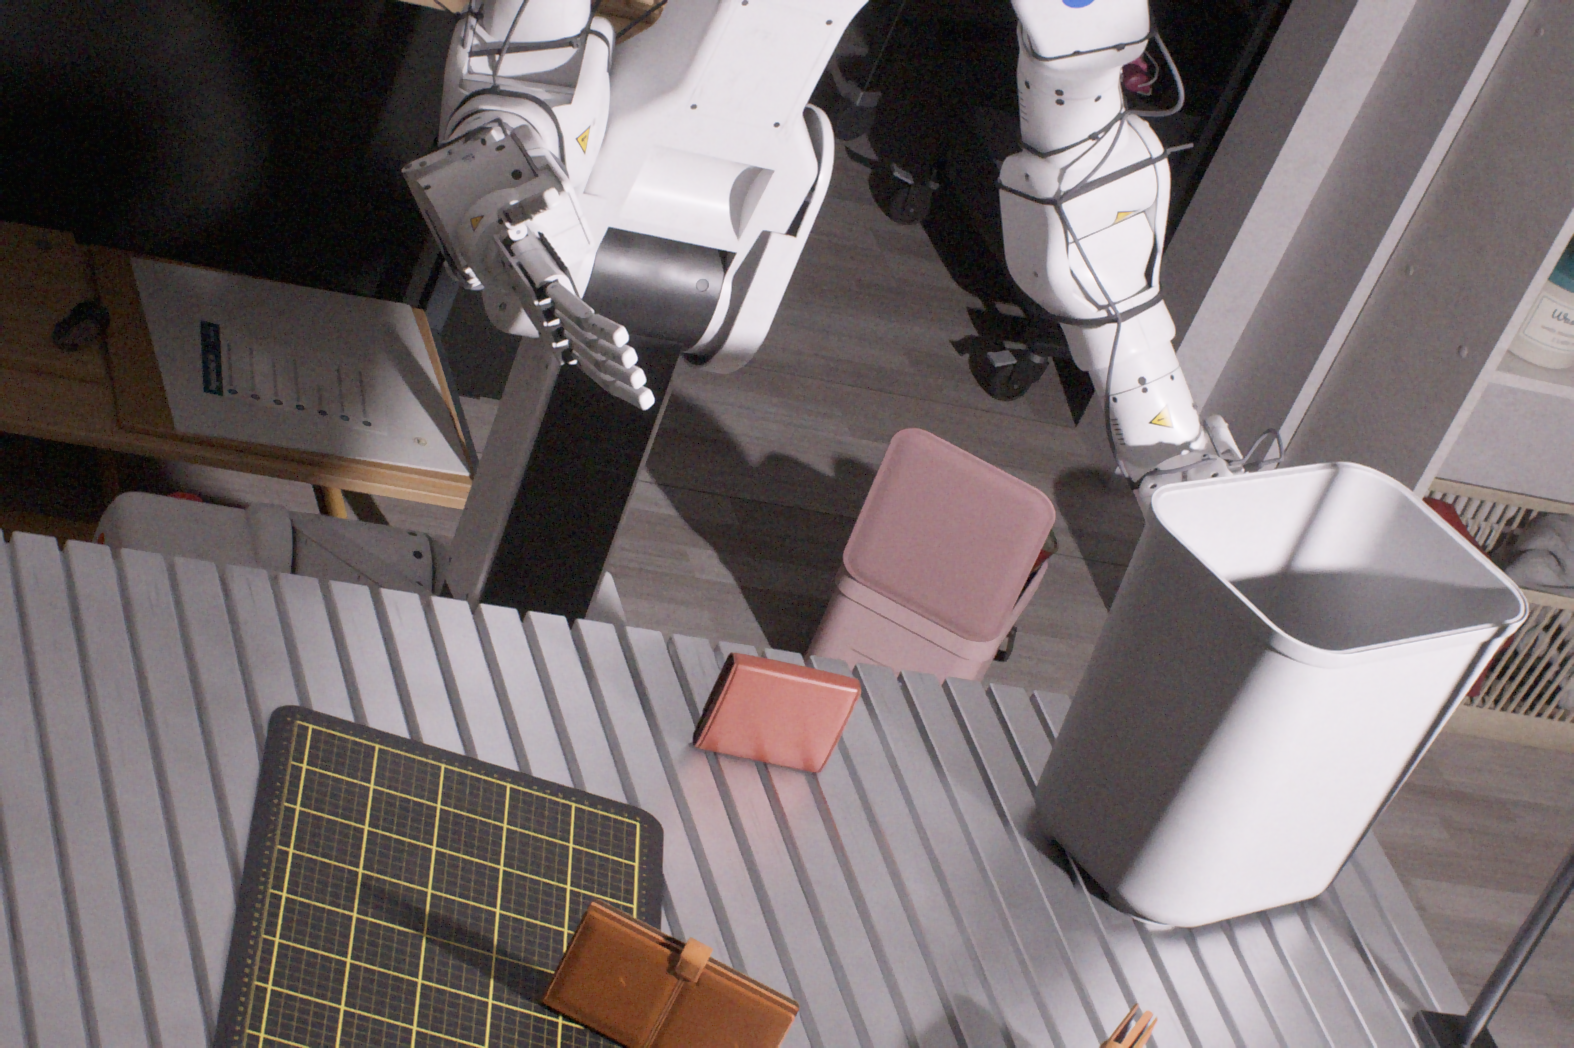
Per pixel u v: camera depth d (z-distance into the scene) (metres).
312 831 2.821
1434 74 4.968
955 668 4.617
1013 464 5.358
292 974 2.688
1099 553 5.247
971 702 3.283
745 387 5.262
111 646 2.915
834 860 3.030
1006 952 3.014
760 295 3.403
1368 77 5.089
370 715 2.963
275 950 2.701
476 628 3.129
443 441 4.511
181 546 3.815
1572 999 4.787
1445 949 4.774
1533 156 4.778
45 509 4.455
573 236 2.945
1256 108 5.202
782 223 3.379
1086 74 3.365
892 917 2.997
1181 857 3.061
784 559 4.946
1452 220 4.915
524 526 3.481
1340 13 5.049
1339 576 3.237
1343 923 3.234
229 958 2.677
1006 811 3.172
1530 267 4.746
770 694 3.054
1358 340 5.066
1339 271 5.096
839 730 3.085
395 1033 2.677
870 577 4.582
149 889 2.709
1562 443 5.294
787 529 5.007
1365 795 3.136
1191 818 3.040
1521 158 4.800
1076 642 5.041
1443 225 4.931
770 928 2.947
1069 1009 2.985
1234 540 3.154
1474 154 4.894
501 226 2.916
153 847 2.747
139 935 2.669
